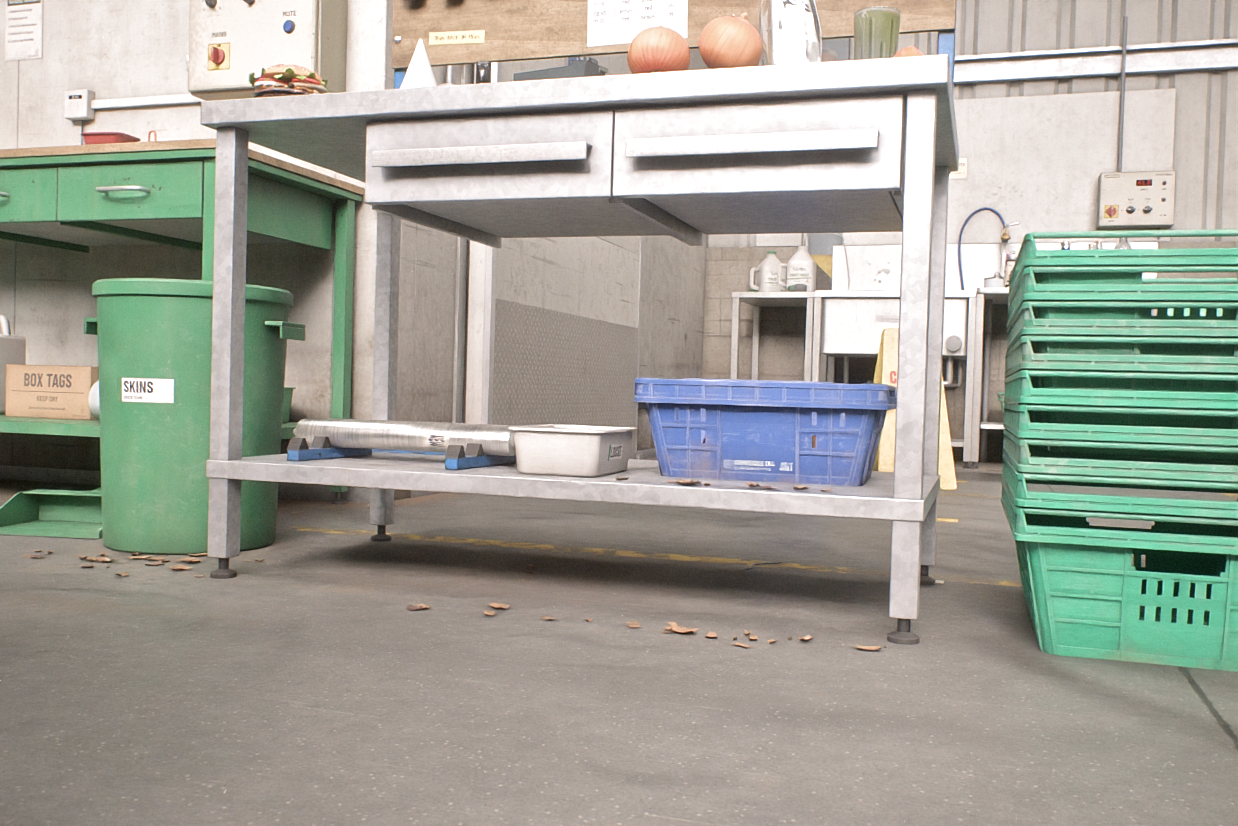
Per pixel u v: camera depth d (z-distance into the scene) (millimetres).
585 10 2261
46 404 2926
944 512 3329
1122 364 1421
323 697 1188
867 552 2421
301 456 1901
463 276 3545
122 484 2112
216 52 3041
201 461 2110
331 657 1362
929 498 1658
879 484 1769
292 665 1318
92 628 1480
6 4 3479
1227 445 1388
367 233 3095
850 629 1614
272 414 2228
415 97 1726
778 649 1474
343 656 1368
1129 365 1419
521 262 3748
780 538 2615
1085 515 1441
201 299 2089
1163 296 1406
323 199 2999
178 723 1084
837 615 1715
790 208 1783
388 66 3088
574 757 1018
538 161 1687
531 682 1273
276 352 2226
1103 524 3125
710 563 2200
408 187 1756
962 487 4303
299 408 3170
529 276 3817
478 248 3538
